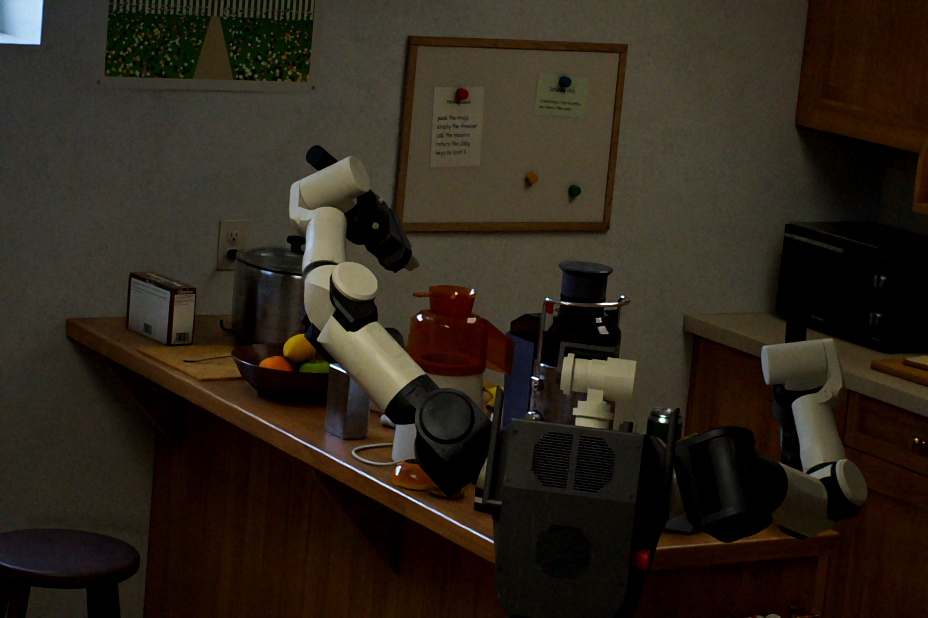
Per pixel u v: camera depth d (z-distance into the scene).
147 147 5.933
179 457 5.979
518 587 3.921
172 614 6.024
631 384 4.065
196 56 5.948
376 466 4.843
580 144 6.529
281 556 5.572
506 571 3.920
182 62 5.933
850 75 6.688
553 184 6.511
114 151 5.893
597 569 3.896
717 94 6.732
